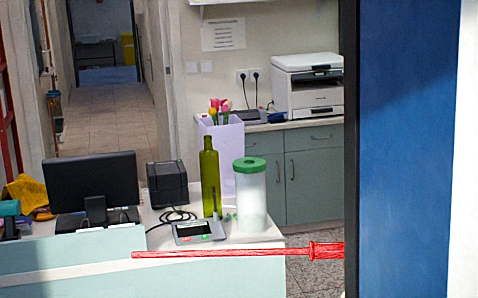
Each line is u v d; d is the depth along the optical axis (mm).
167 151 4789
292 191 4161
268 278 2172
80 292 2049
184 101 4338
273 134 4027
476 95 423
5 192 2391
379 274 838
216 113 2463
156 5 4395
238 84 4392
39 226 2335
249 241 2124
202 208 2422
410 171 715
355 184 891
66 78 8809
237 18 4263
